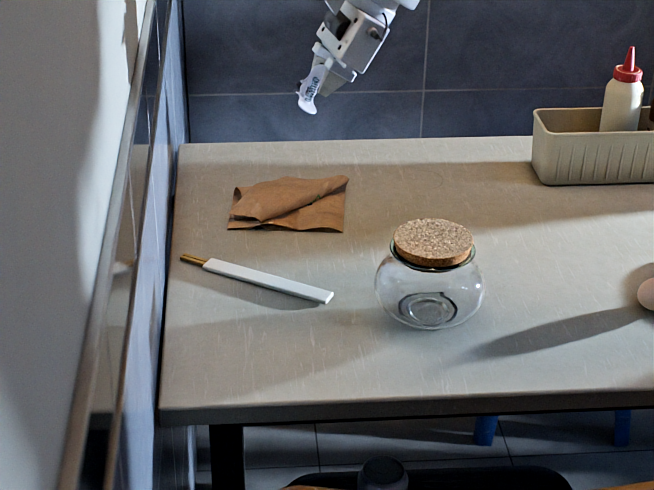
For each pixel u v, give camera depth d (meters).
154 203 1.331
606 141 1.676
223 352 1.325
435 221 1.372
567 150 1.679
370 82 2.281
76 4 0.777
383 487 1.366
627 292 1.453
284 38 2.215
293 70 2.253
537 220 1.619
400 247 1.316
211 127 2.303
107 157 0.933
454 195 1.684
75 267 0.735
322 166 1.764
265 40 2.214
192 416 1.242
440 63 2.272
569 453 2.271
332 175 1.737
